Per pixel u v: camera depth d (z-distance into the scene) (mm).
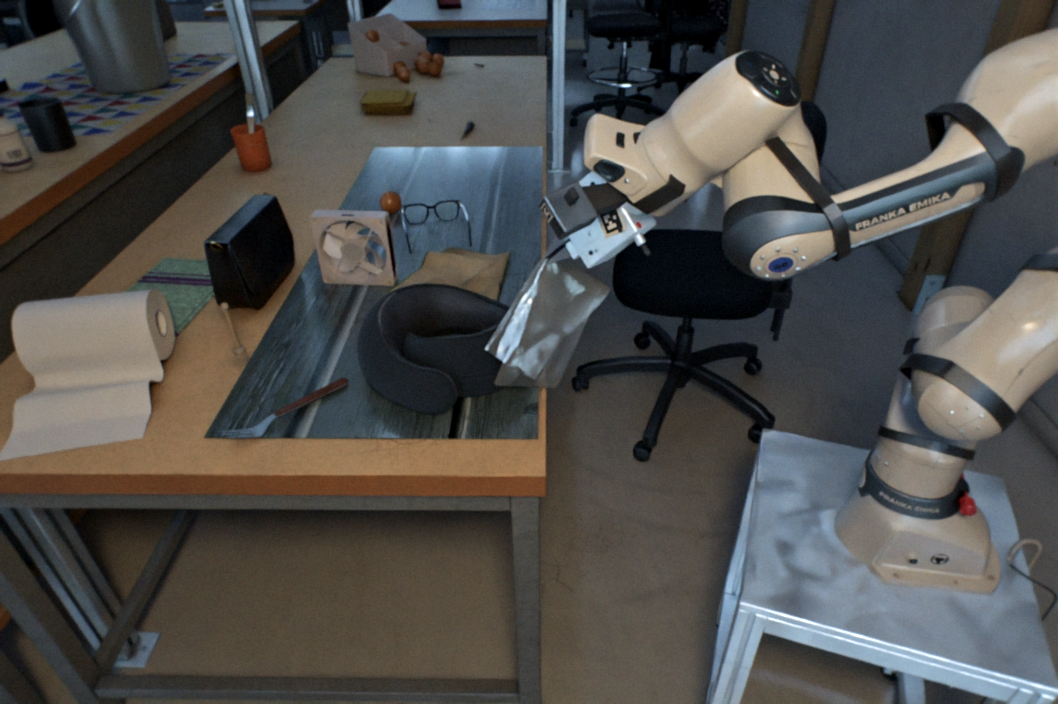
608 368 2185
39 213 1363
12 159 1443
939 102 2607
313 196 1690
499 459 944
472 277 1313
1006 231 2226
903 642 916
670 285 1846
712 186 3666
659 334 2282
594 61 5923
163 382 1094
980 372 758
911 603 963
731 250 685
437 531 1813
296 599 1652
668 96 5038
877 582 991
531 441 972
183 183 1956
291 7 3747
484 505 967
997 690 897
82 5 1773
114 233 1644
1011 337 759
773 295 1932
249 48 2172
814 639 961
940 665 903
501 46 3750
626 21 4175
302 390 1068
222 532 1820
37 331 1040
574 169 3891
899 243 2902
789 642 1545
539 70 2655
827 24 3614
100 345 1061
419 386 975
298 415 1020
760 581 995
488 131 2073
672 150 685
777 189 656
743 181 683
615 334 2547
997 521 1078
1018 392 758
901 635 924
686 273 1903
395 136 2047
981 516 994
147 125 1731
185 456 957
